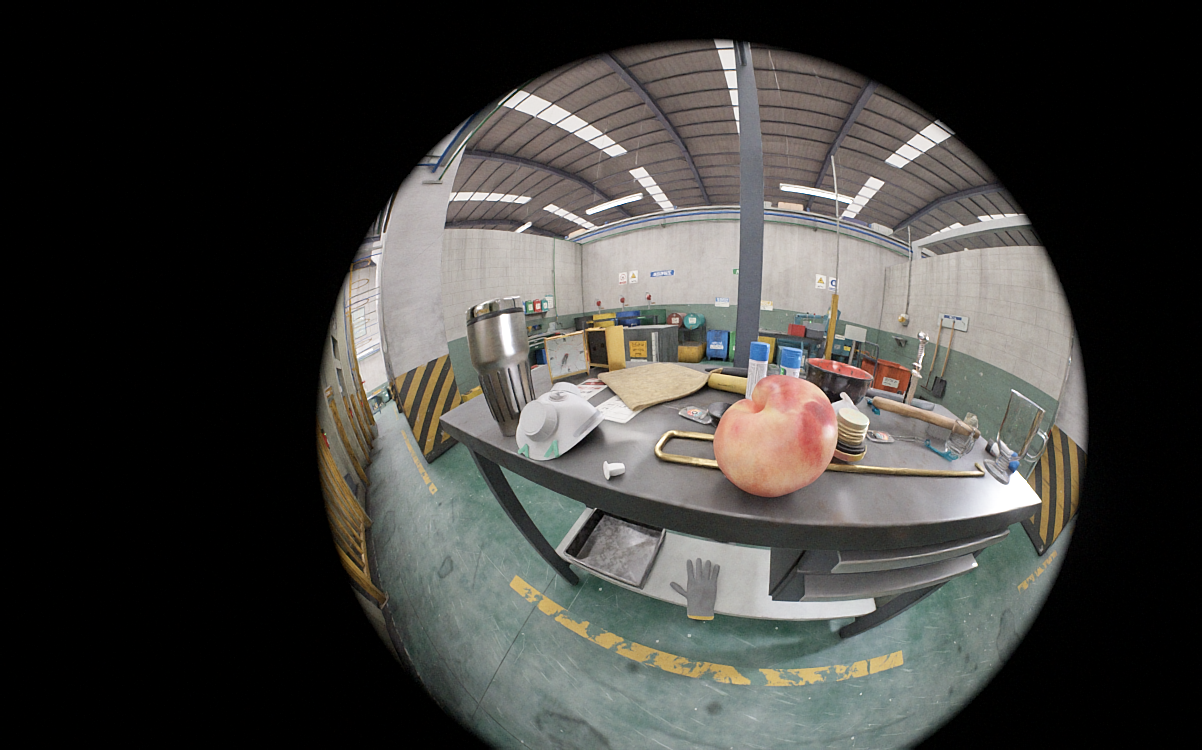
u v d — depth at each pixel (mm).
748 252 430
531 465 193
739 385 343
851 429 176
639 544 737
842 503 153
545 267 3310
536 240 2751
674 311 4603
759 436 127
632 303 4681
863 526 132
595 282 4545
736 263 3813
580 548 677
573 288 4374
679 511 161
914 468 183
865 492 161
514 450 202
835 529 138
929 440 218
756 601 550
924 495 145
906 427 276
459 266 1470
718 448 146
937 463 186
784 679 396
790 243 3329
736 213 3225
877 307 3432
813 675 385
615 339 460
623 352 494
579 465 191
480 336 153
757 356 268
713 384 369
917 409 252
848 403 234
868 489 164
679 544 752
